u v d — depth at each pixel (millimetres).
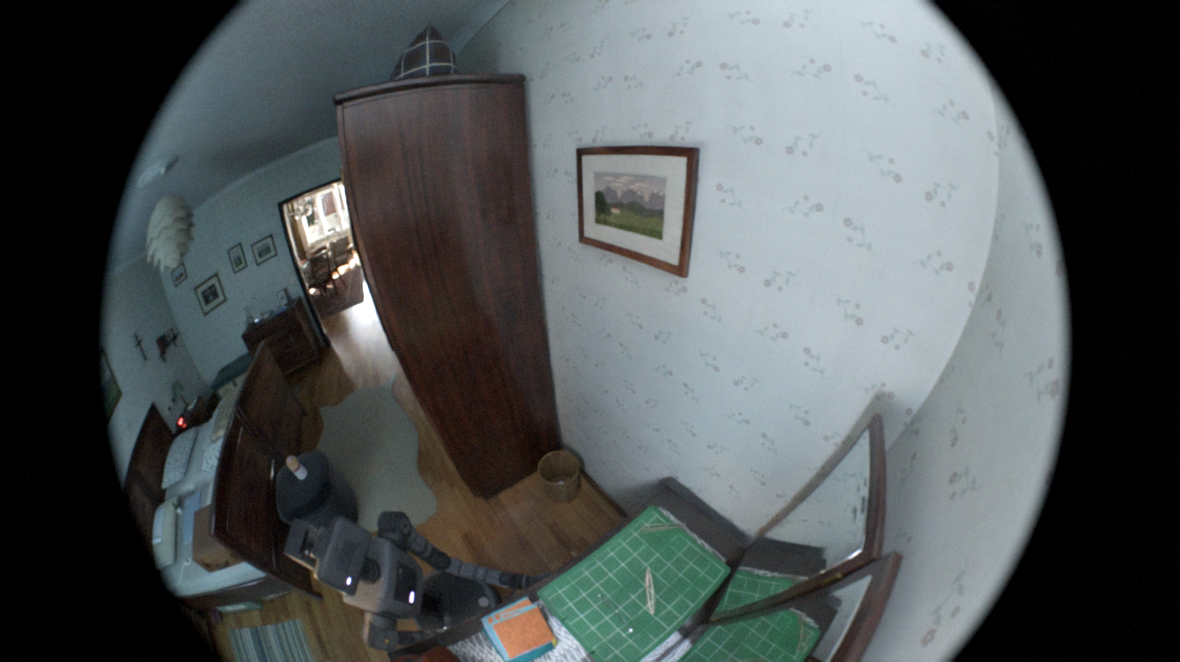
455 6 612
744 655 208
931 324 255
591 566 725
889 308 322
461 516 1502
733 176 476
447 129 694
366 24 480
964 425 134
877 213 287
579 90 653
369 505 1451
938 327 243
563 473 1765
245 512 623
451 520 1472
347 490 1389
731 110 406
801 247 429
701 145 494
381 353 2911
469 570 805
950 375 212
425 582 973
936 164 154
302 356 2487
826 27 164
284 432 1474
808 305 458
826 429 489
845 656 68
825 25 162
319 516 1043
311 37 338
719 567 678
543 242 1121
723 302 618
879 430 291
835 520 286
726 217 530
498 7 668
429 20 665
